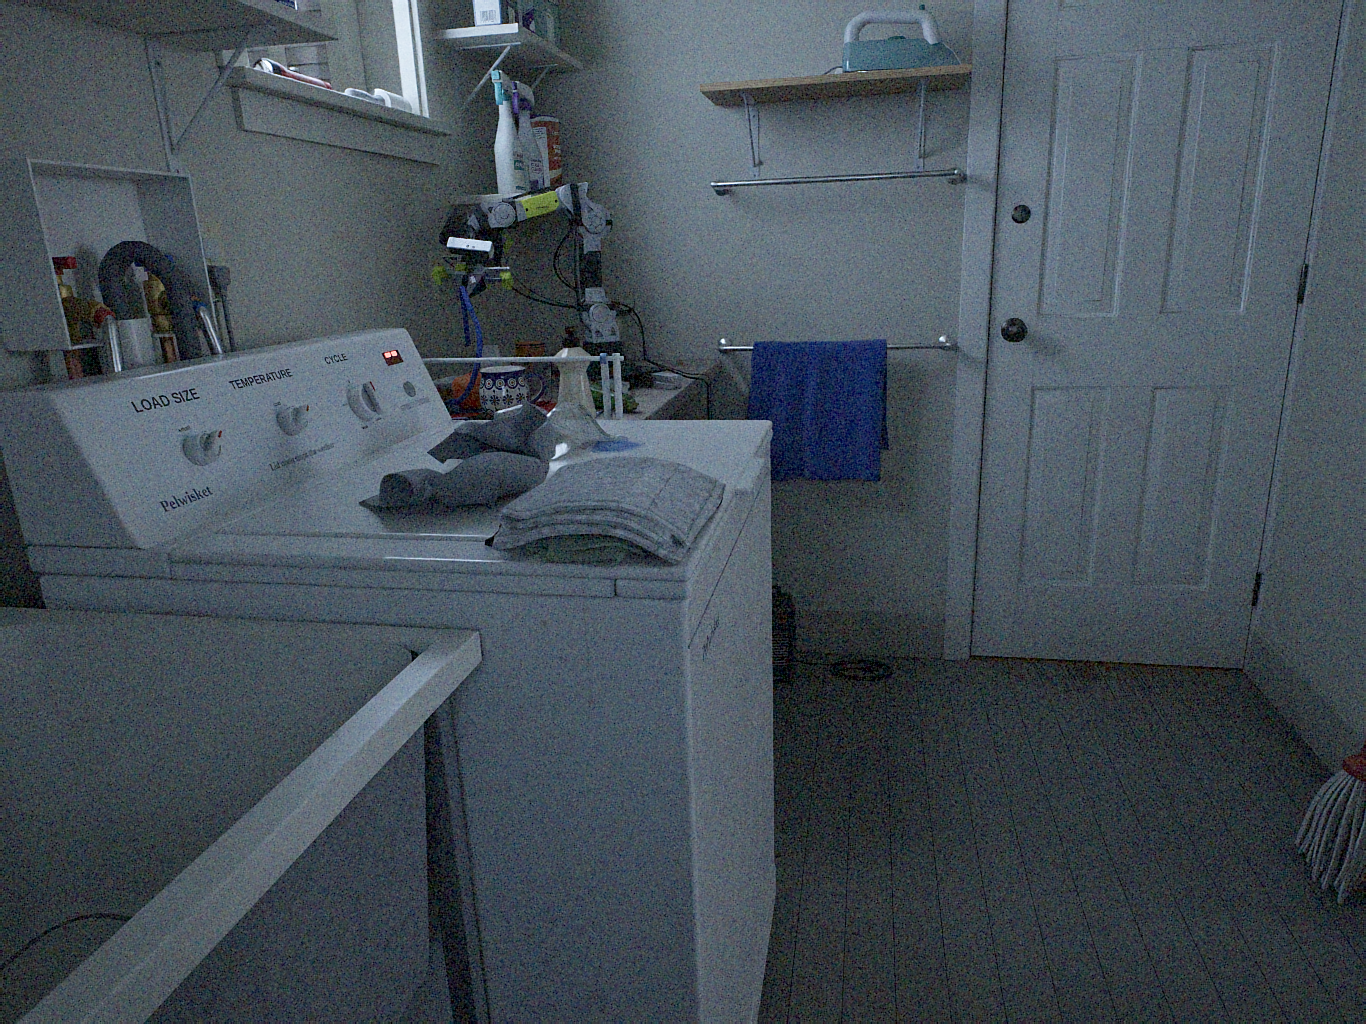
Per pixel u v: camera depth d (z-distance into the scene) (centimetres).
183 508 93.4
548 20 223.7
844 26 222.8
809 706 238.6
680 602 77.7
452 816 84.1
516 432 105.7
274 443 109.5
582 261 199.2
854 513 256.9
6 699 86.7
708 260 245.1
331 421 121.3
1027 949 154.5
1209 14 207.6
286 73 149.9
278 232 146.8
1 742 86.7
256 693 83.1
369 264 173.7
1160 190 219.5
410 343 148.0
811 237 238.2
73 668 86.7
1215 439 233.3
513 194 202.8
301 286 153.1
